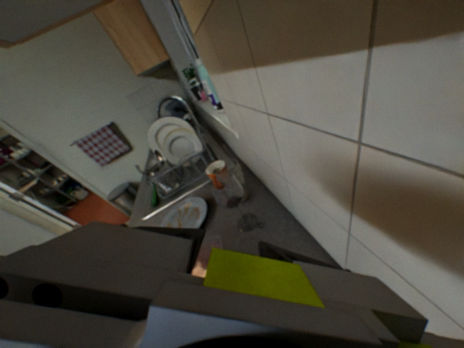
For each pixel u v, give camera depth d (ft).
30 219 6.437
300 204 1.119
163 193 2.701
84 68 4.890
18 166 10.718
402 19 0.242
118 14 3.580
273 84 0.636
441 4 0.206
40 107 4.954
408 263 0.499
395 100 0.304
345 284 0.207
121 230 0.208
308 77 0.461
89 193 13.594
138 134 6.287
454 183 0.291
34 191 11.962
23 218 6.258
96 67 4.972
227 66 0.967
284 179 1.140
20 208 6.338
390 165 0.382
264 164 1.411
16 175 11.476
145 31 3.863
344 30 0.318
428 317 0.550
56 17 0.815
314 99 0.485
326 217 0.853
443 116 0.258
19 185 11.235
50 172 13.687
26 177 11.520
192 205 2.046
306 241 1.254
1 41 0.789
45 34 4.320
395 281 0.609
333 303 0.165
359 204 0.558
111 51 4.922
